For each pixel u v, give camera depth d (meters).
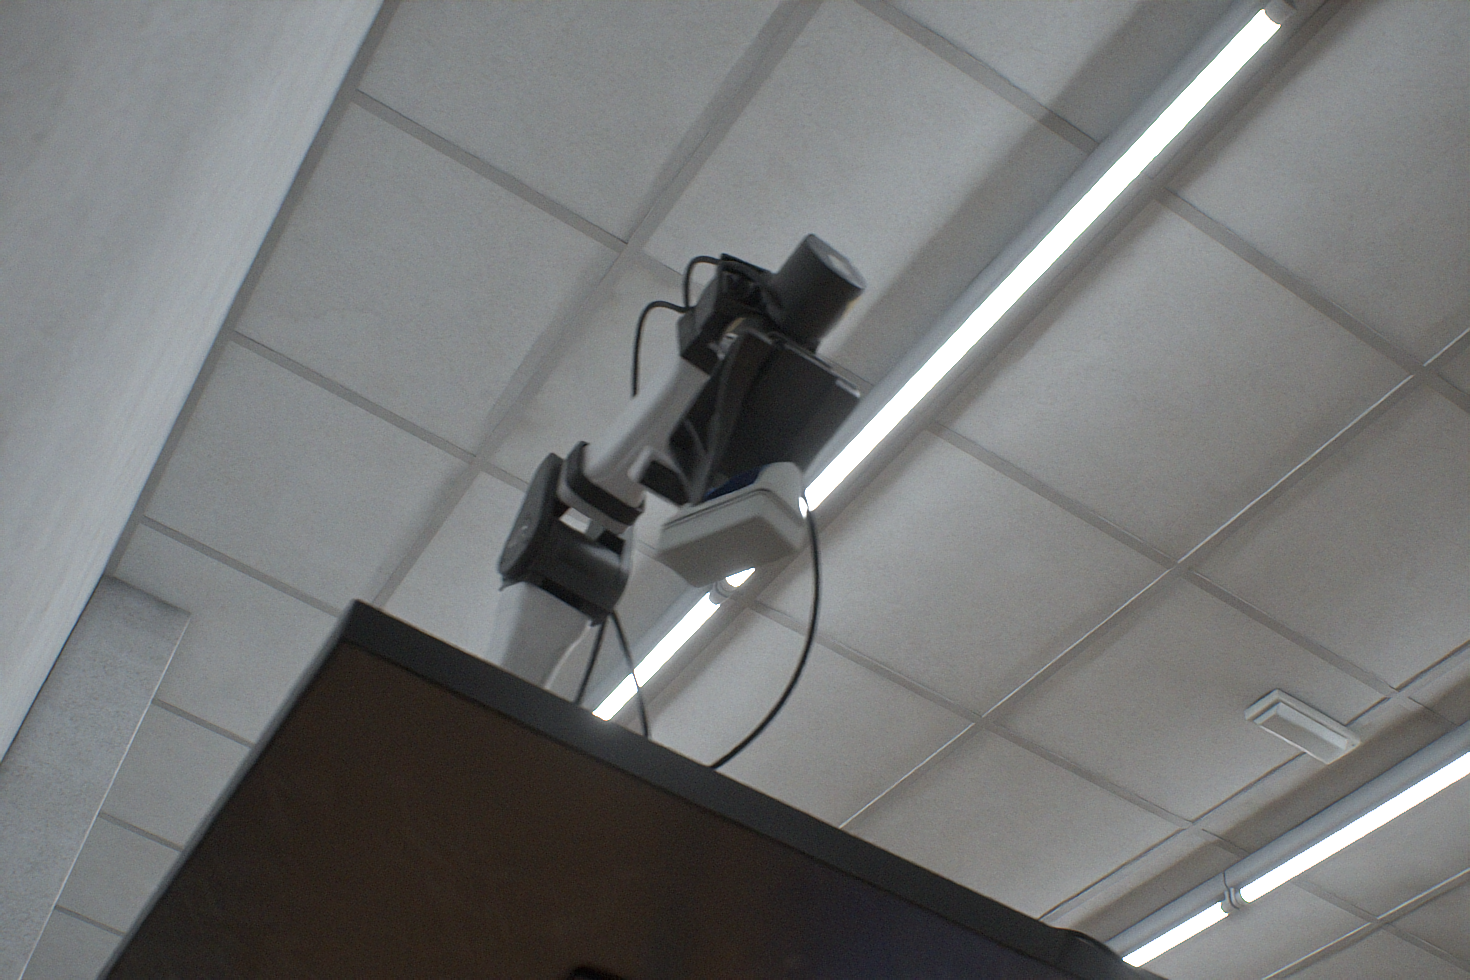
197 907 0.947
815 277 1.106
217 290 2.082
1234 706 3.233
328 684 0.776
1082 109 2.358
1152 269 2.536
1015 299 2.510
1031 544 2.986
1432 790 3.207
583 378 2.839
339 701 0.784
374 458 3.040
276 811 0.861
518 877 0.875
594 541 1.284
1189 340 2.623
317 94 1.963
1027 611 3.112
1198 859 3.613
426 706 0.778
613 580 1.271
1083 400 2.737
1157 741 3.338
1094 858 3.654
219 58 0.856
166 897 0.944
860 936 0.875
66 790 3.045
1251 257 2.491
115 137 0.659
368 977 0.979
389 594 3.301
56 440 1.057
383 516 3.148
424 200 2.614
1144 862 3.635
